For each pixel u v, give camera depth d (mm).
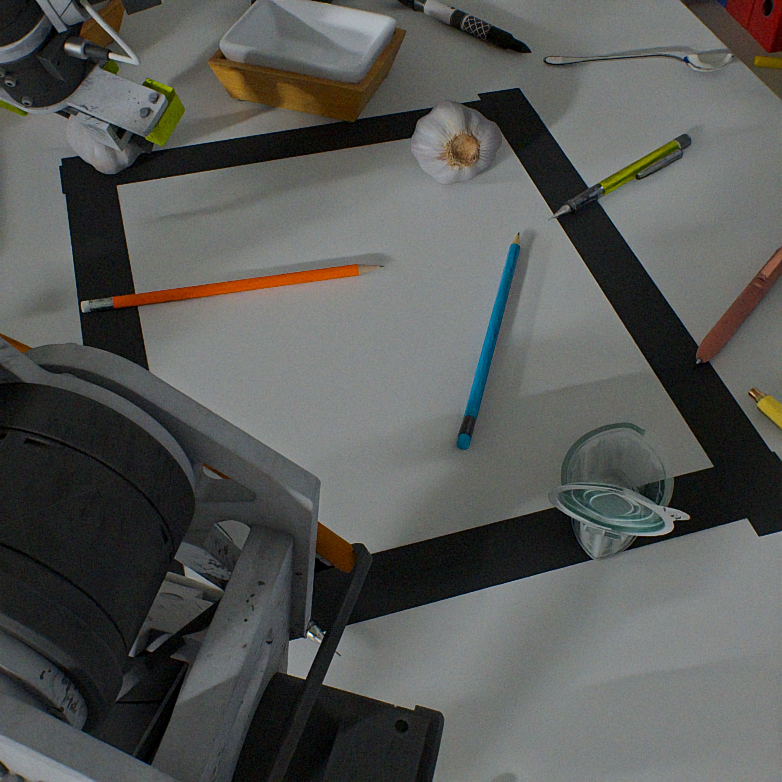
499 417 570
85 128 639
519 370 595
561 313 628
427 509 526
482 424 566
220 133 760
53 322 620
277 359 599
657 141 756
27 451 193
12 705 171
